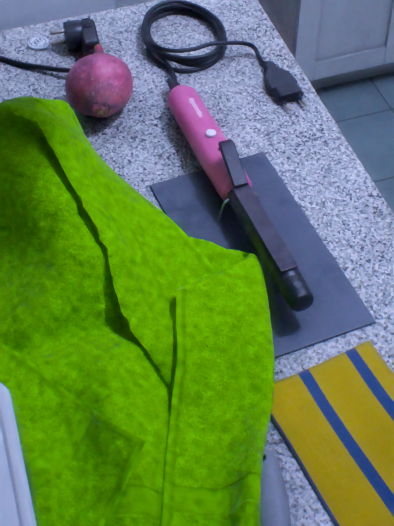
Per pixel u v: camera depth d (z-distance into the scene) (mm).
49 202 1019
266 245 1018
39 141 1053
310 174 1153
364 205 1121
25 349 982
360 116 2546
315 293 1035
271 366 951
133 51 1299
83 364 954
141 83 1257
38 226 1021
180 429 923
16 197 1040
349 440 924
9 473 763
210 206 1115
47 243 1012
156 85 1255
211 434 921
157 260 1032
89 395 935
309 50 2454
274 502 856
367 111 2559
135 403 925
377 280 1051
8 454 772
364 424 935
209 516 869
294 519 876
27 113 1050
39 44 1301
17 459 769
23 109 1057
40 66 1265
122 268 993
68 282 988
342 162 1166
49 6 2007
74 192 1026
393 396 954
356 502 884
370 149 2467
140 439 873
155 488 876
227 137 1193
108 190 1048
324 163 1165
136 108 1226
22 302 1001
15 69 1274
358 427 933
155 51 1271
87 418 919
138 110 1224
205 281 1001
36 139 1055
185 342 957
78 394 943
